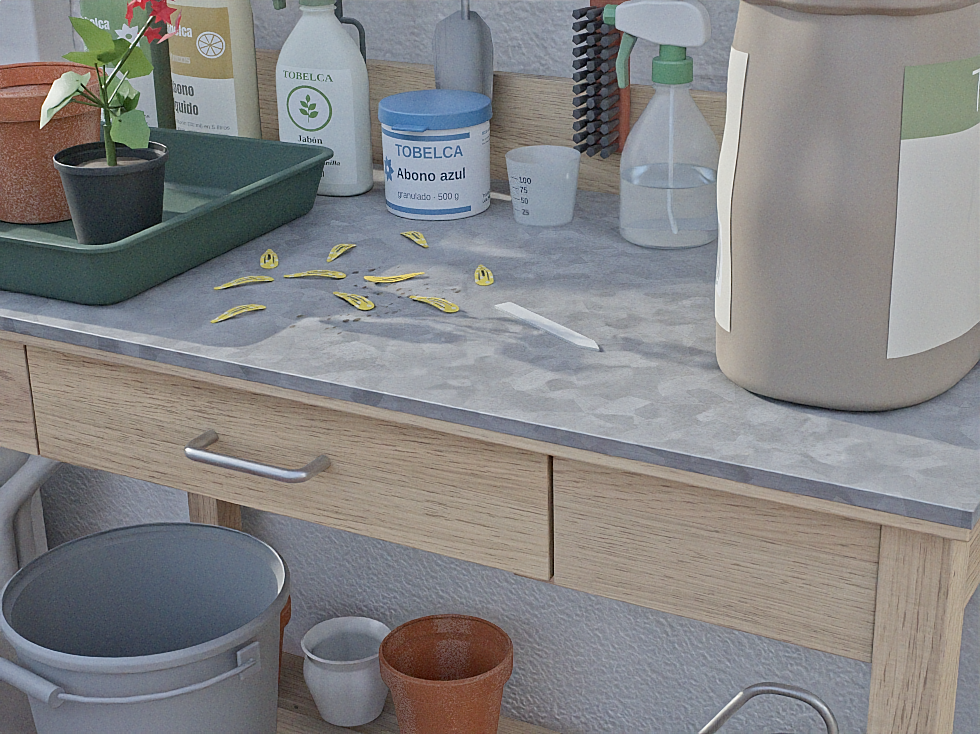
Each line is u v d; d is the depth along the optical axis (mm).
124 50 1366
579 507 1115
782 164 1036
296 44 1541
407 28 1693
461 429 1110
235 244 1423
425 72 1623
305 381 1161
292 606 2044
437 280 1345
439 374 1158
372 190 1594
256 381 1183
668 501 1079
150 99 1651
